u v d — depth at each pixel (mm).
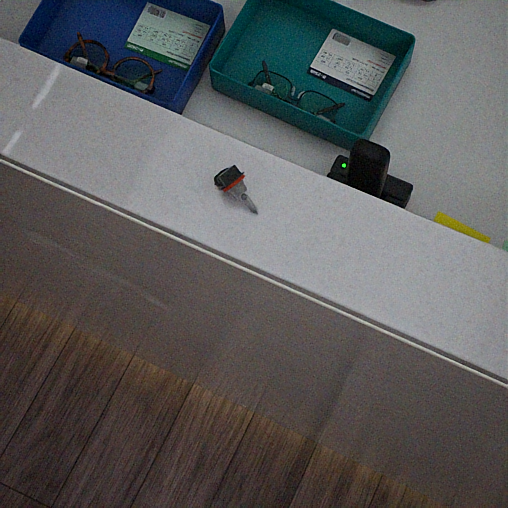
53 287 1731
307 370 1396
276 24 1353
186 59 1337
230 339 1447
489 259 1001
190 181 1042
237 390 1832
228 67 1332
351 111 1303
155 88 1324
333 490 2013
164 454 2049
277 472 2028
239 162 1048
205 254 1095
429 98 1309
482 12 1351
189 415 2075
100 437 2065
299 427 1886
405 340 1048
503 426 1174
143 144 1059
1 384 2112
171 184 1041
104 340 2026
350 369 1271
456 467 1526
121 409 2084
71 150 1059
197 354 1684
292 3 1351
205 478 2029
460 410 1200
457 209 1252
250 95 1280
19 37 1297
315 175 1040
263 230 1020
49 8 1340
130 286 1432
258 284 1106
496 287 990
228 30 1356
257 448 2046
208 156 1052
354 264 1003
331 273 1001
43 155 1058
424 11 1356
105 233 1216
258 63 1333
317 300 1066
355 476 2021
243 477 2027
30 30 1313
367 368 1225
